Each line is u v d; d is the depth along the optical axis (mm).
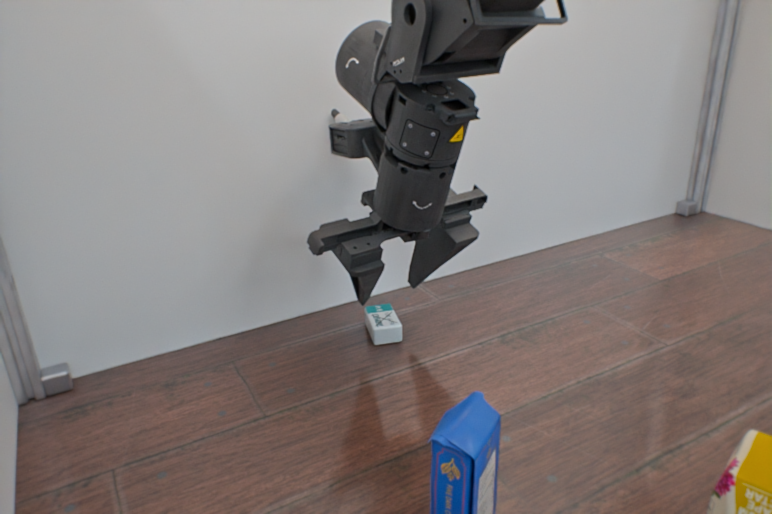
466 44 357
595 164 723
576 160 705
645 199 792
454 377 482
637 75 709
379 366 500
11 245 444
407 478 380
